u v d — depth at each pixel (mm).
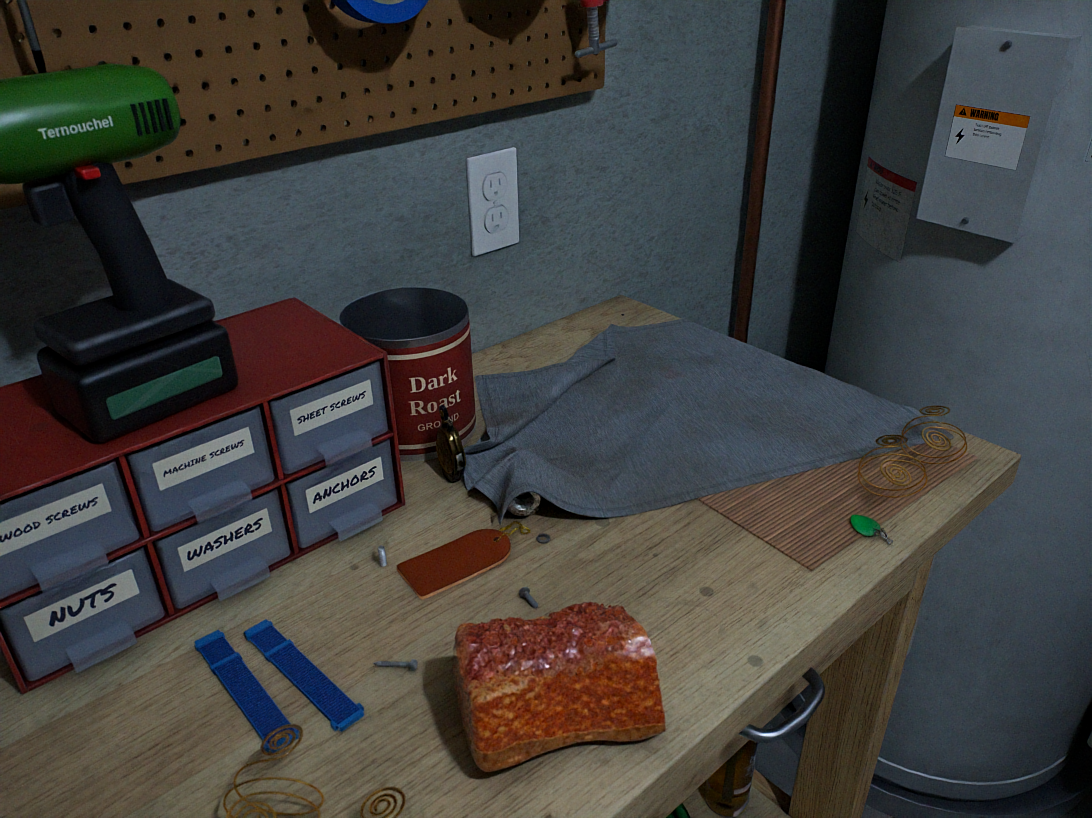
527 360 1065
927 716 1453
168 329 625
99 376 597
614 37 1048
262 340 758
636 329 1132
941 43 1053
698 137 1223
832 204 1538
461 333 849
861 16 1380
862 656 1049
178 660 658
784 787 1580
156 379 628
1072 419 1132
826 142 1450
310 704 621
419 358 825
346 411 732
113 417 613
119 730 604
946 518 794
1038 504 1205
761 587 719
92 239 596
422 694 628
